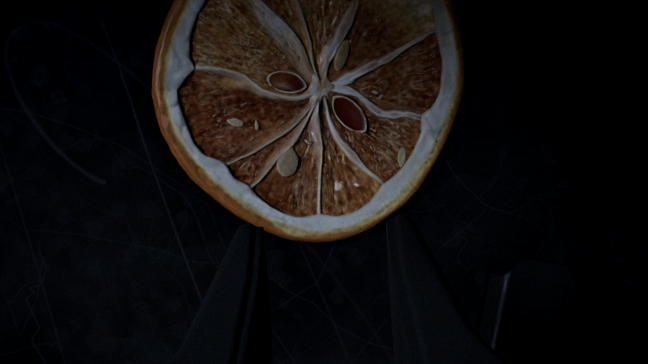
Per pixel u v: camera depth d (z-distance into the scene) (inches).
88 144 8.77
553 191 9.32
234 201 8.84
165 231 8.88
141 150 8.83
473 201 9.23
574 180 9.34
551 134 9.30
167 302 8.90
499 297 8.97
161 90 8.72
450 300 5.74
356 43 9.00
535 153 9.29
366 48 9.01
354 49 8.99
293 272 9.04
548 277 9.00
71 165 8.75
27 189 8.71
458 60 9.06
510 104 9.24
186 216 8.90
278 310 9.03
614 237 9.41
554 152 9.31
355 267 9.11
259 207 8.88
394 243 6.26
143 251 8.86
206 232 8.93
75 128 8.75
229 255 6.22
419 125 9.09
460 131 9.19
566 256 9.36
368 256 9.12
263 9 8.86
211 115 8.85
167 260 8.89
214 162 8.81
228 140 8.87
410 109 9.07
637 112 9.40
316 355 9.09
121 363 8.87
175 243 8.89
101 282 8.82
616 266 9.43
